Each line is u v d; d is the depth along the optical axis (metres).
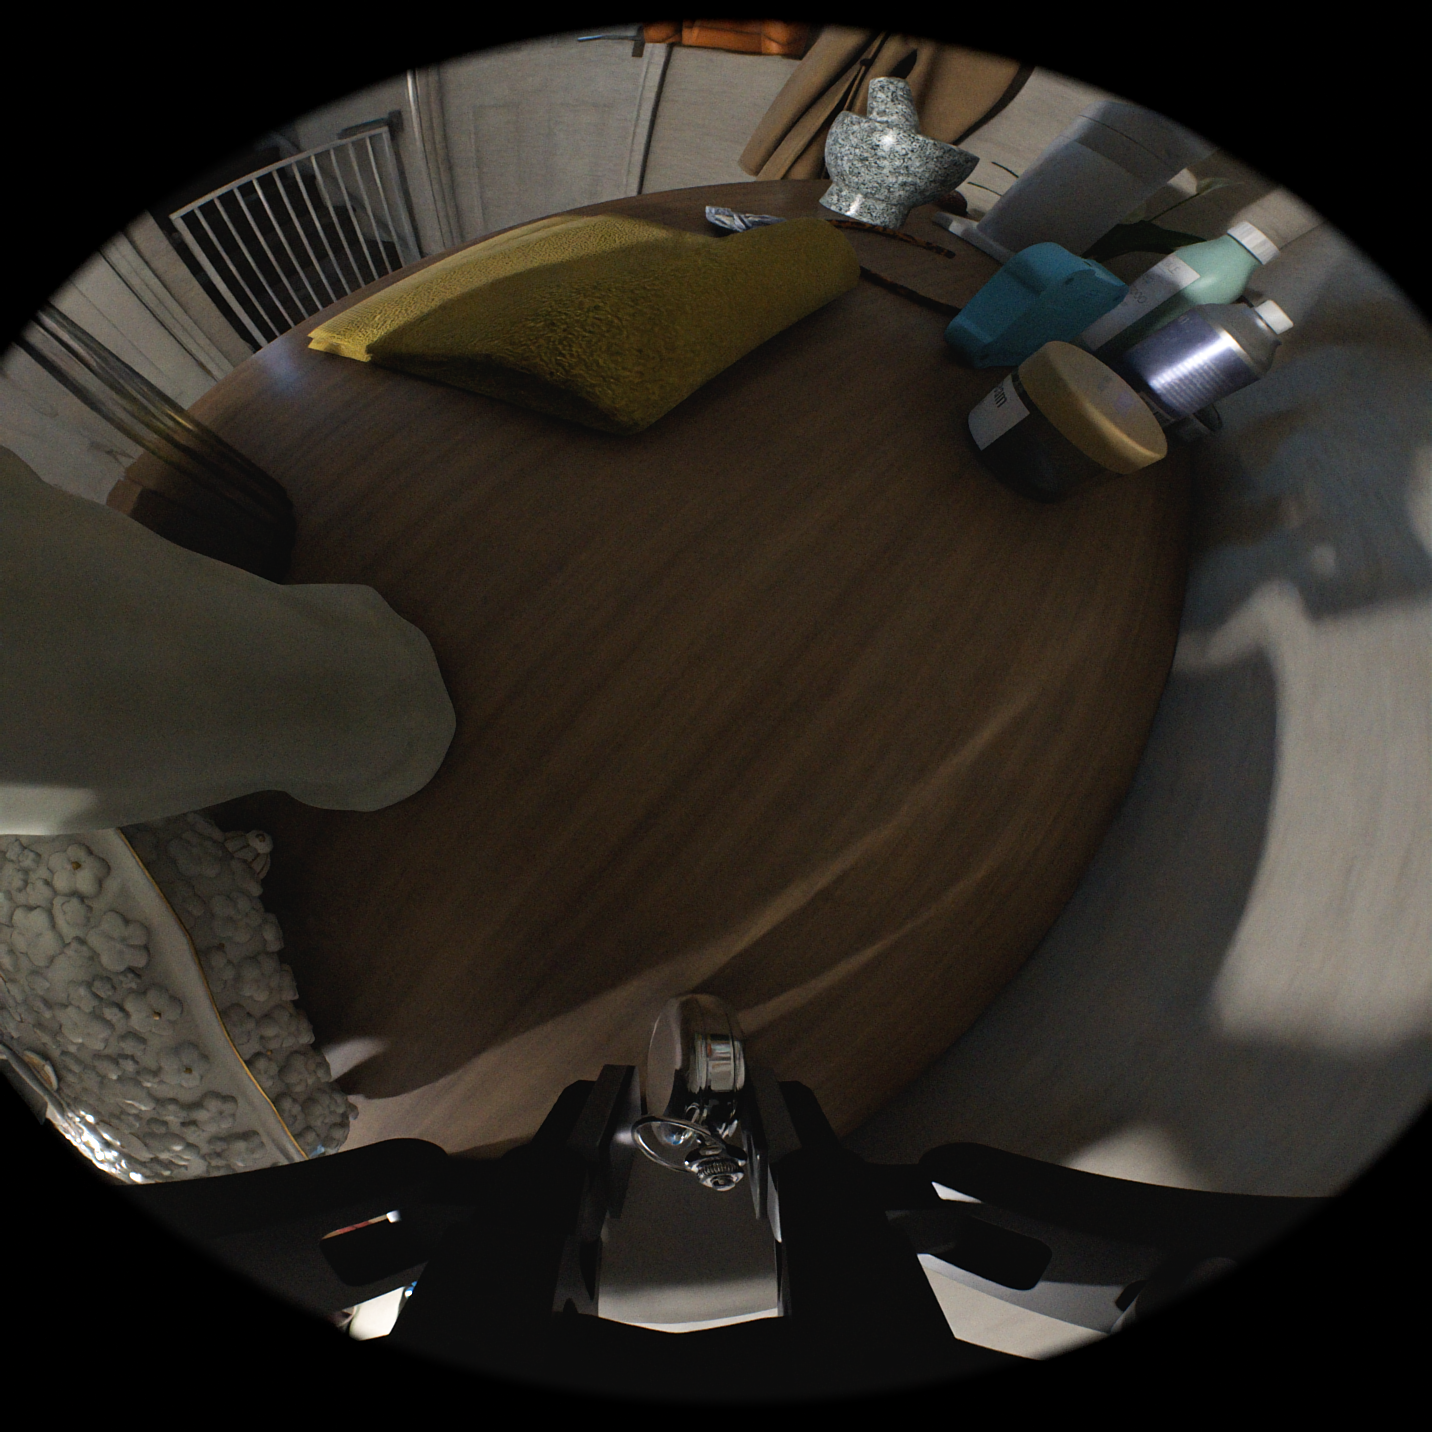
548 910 0.097
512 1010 0.092
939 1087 0.109
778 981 0.107
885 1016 0.114
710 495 0.111
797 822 0.111
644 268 0.074
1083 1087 0.072
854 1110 0.110
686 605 0.108
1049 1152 0.059
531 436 0.101
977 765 0.123
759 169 0.287
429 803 0.092
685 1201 0.052
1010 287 0.089
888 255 0.145
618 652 0.104
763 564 0.113
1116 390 0.089
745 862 0.107
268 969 0.058
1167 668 0.152
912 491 0.125
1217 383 0.085
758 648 0.111
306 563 0.087
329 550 0.088
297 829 0.083
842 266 0.099
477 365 0.094
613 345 0.082
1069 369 0.083
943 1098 0.103
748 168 0.287
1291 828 0.074
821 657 0.114
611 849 0.101
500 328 0.076
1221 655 0.132
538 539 0.101
